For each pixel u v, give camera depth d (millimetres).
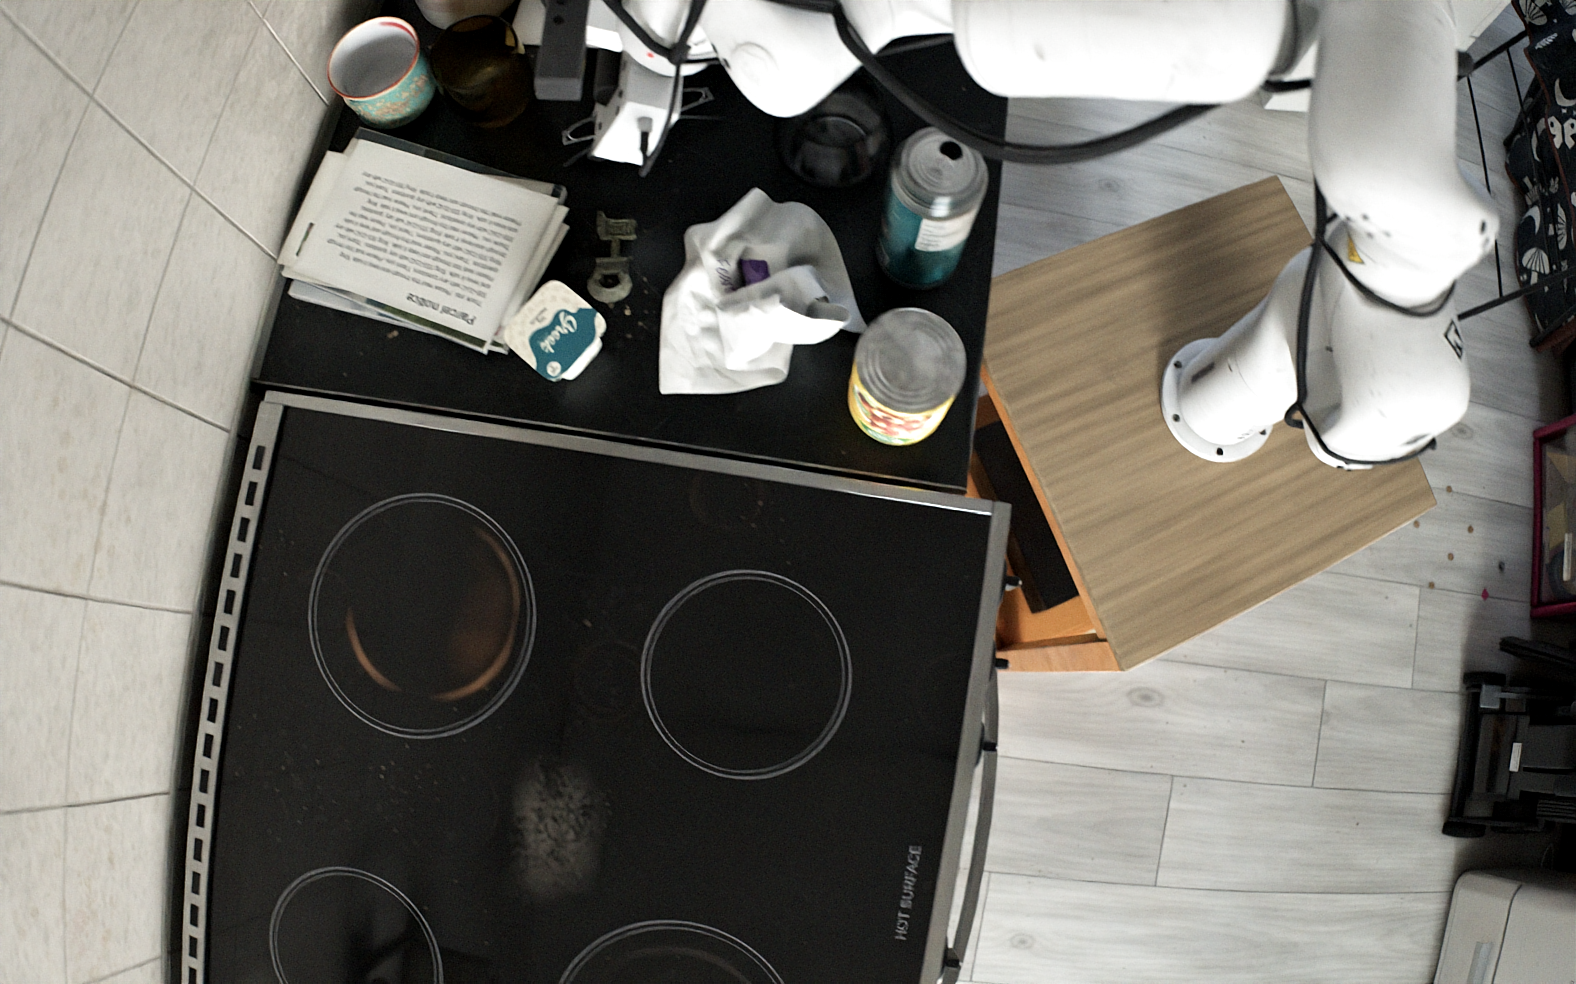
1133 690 1656
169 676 731
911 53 864
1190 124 1846
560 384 809
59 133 491
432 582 766
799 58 572
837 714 749
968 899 883
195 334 712
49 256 514
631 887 725
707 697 751
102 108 530
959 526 773
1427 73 414
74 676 598
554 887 725
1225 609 948
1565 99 1360
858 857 730
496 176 820
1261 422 875
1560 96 1373
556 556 769
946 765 742
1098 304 1003
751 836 732
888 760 742
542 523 774
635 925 720
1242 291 1007
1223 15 410
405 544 771
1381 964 1556
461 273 796
